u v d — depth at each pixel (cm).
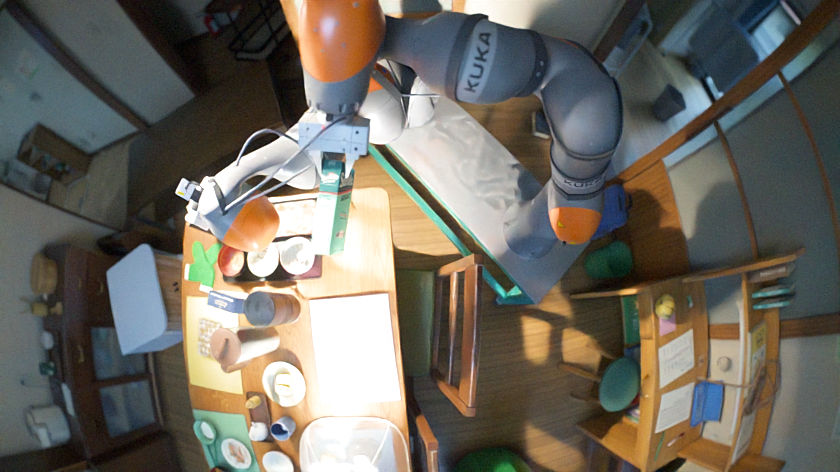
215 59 206.7
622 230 156.9
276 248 92.3
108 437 73.8
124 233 142.6
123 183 176.3
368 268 91.6
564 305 155.9
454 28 31.7
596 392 141.6
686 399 74.2
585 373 122.4
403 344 110.0
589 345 146.9
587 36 148.7
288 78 195.9
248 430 76.7
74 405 58.8
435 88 38.8
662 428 71.9
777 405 32.3
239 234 48.3
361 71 37.1
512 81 35.1
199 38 217.2
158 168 129.8
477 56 32.6
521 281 105.3
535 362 148.0
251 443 75.2
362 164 176.8
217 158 132.6
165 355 144.1
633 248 147.7
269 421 77.5
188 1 168.2
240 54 183.8
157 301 98.2
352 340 85.8
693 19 159.1
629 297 124.9
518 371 146.9
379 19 32.8
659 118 193.9
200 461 125.3
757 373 42.4
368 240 93.8
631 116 192.1
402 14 136.6
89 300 91.8
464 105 188.4
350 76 36.6
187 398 137.6
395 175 152.6
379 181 174.0
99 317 97.2
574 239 70.0
